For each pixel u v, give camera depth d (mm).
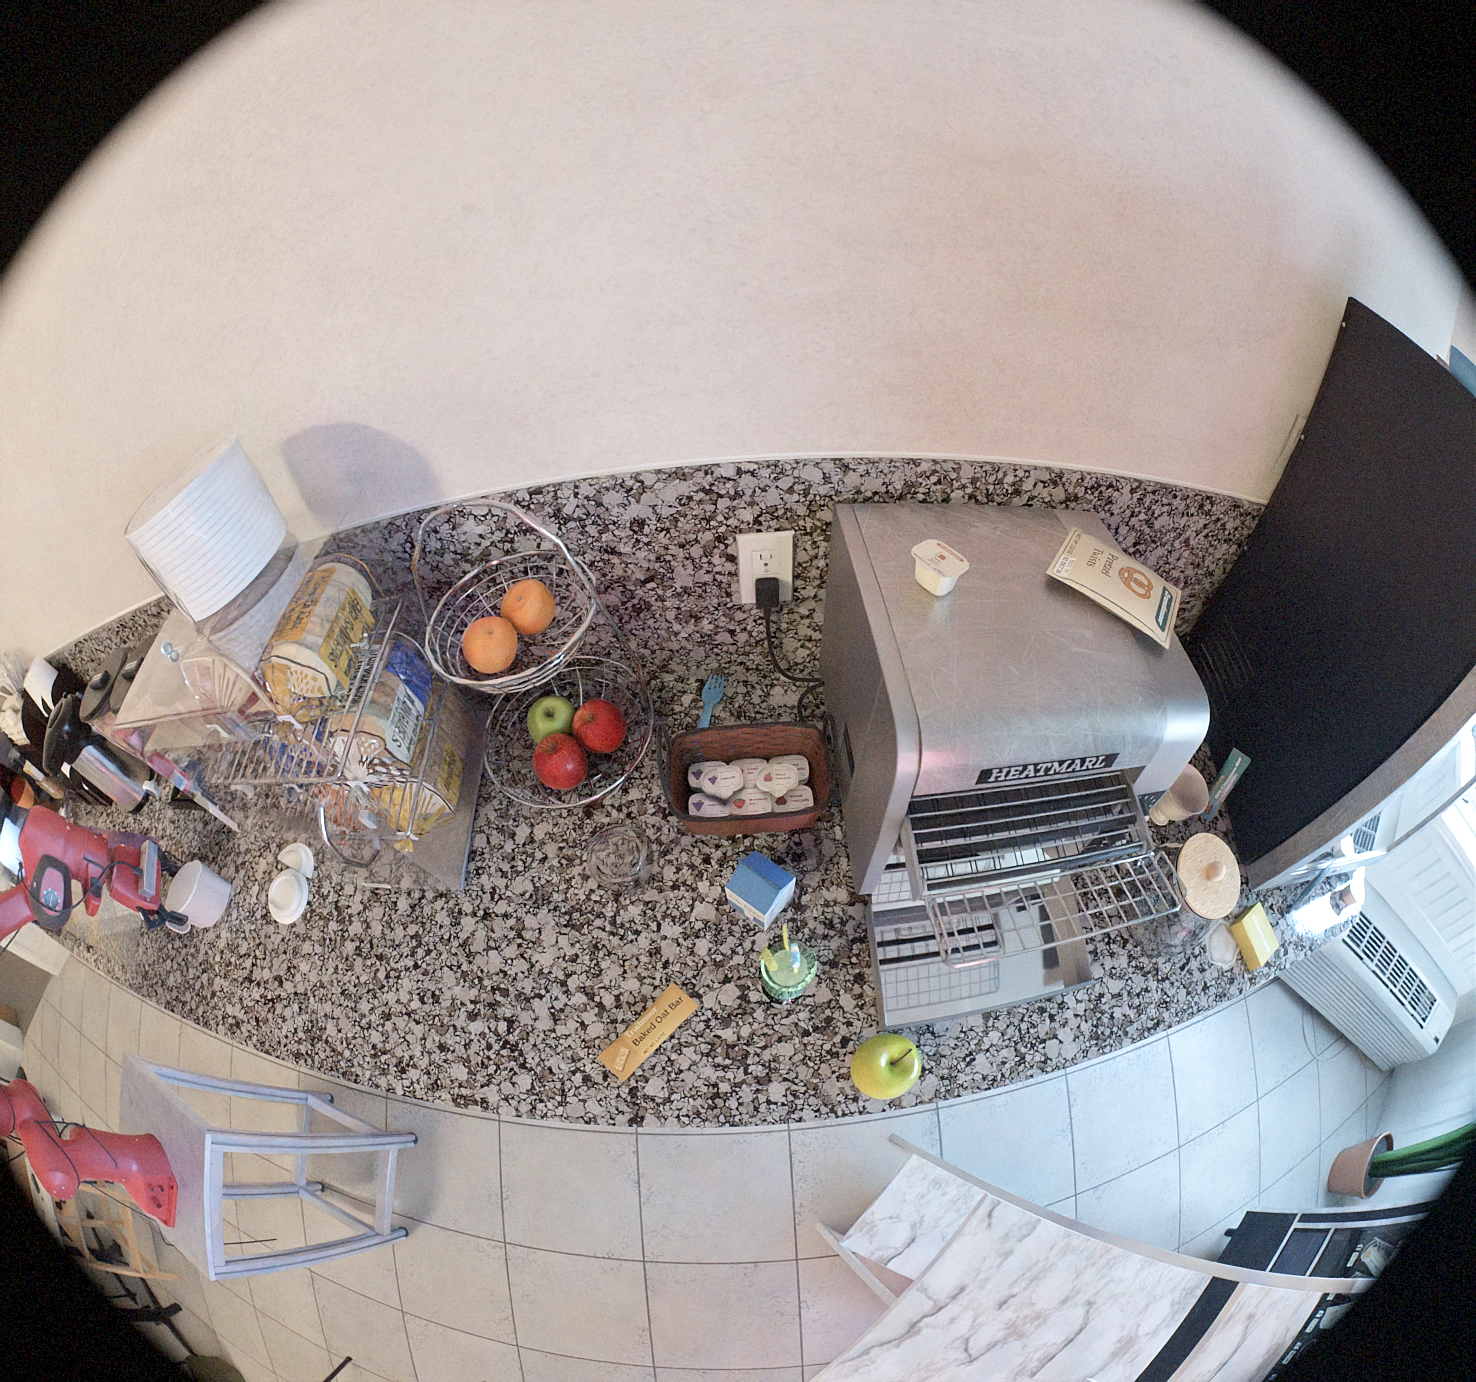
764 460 584
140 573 553
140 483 431
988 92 226
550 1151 1167
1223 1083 1032
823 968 624
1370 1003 752
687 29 194
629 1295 911
